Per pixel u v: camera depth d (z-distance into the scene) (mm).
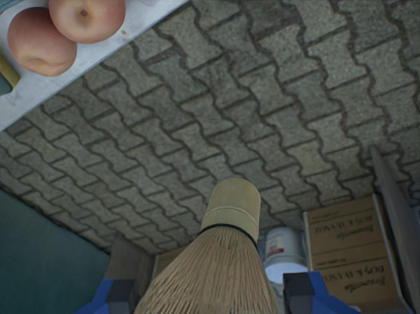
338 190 1922
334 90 1482
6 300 1983
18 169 2058
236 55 1408
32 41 414
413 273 1282
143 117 1684
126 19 465
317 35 1319
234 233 182
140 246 2564
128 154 1879
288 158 1786
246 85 1503
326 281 1779
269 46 1368
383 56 1352
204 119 1658
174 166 1914
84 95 1624
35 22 416
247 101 1564
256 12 1279
